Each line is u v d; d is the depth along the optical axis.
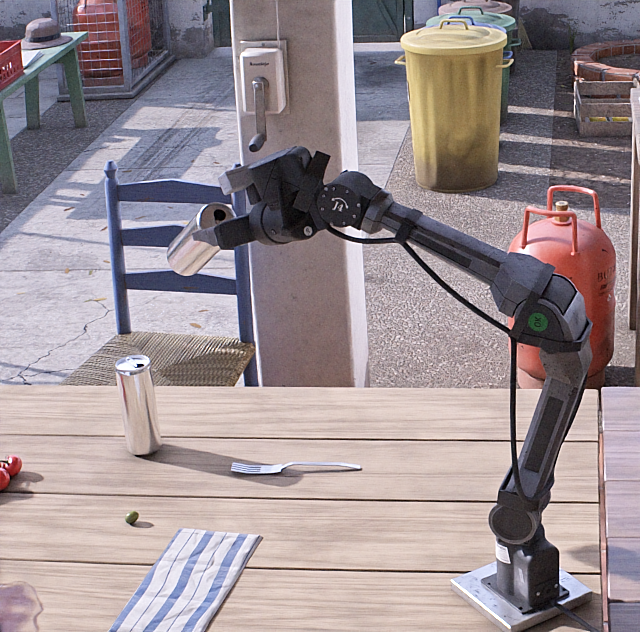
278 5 3.038
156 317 4.509
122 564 1.929
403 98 6.877
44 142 6.321
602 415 2.345
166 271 3.254
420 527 2.030
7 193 5.663
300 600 1.862
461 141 5.488
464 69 5.339
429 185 5.605
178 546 1.966
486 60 5.371
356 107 6.736
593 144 6.190
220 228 1.723
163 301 4.626
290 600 1.862
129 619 1.805
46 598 1.844
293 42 3.078
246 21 3.053
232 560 1.938
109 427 2.283
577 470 2.180
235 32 3.065
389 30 7.760
